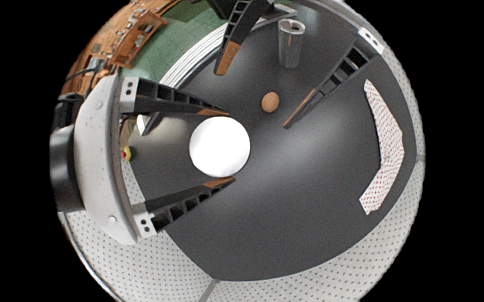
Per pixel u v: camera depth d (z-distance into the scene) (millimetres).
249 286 374
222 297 326
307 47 216
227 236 393
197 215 421
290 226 315
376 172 194
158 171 461
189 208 90
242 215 359
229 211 372
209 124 120
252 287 359
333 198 263
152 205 69
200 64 325
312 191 284
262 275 382
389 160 146
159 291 203
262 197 331
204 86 340
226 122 121
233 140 125
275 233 333
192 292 328
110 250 171
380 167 184
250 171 332
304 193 292
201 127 120
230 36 63
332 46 177
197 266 521
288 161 297
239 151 128
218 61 84
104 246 153
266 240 347
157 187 482
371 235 172
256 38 260
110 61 871
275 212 325
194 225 438
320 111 250
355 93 194
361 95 185
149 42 1410
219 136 123
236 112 321
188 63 321
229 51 78
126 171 526
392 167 138
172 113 394
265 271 372
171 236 530
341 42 150
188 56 317
